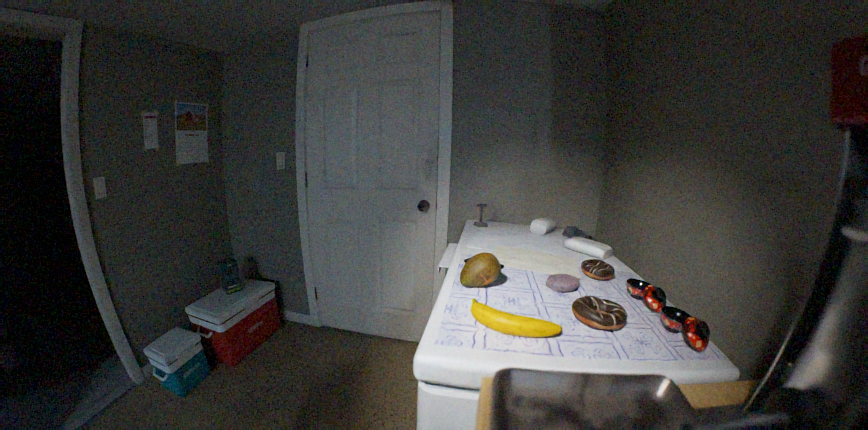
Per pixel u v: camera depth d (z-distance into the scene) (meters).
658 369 0.333
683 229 0.614
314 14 1.184
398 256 1.689
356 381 1.506
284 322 2.047
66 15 0.373
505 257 0.850
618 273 0.739
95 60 0.628
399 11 1.156
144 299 1.250
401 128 1.425
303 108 1.477
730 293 0.409
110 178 0.937
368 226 1.666
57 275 2.549
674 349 0.372
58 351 1.149
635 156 0.895
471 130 1.346
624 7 0.705
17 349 0.957
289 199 1.730
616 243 1.095
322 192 1.659
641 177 0.862
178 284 1.515
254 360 1.588
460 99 1.299
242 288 1.738
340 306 1.918
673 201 0.662
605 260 0.857
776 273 0.276
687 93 0.506
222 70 1.488
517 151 1.328
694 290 0.550
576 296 0.592
